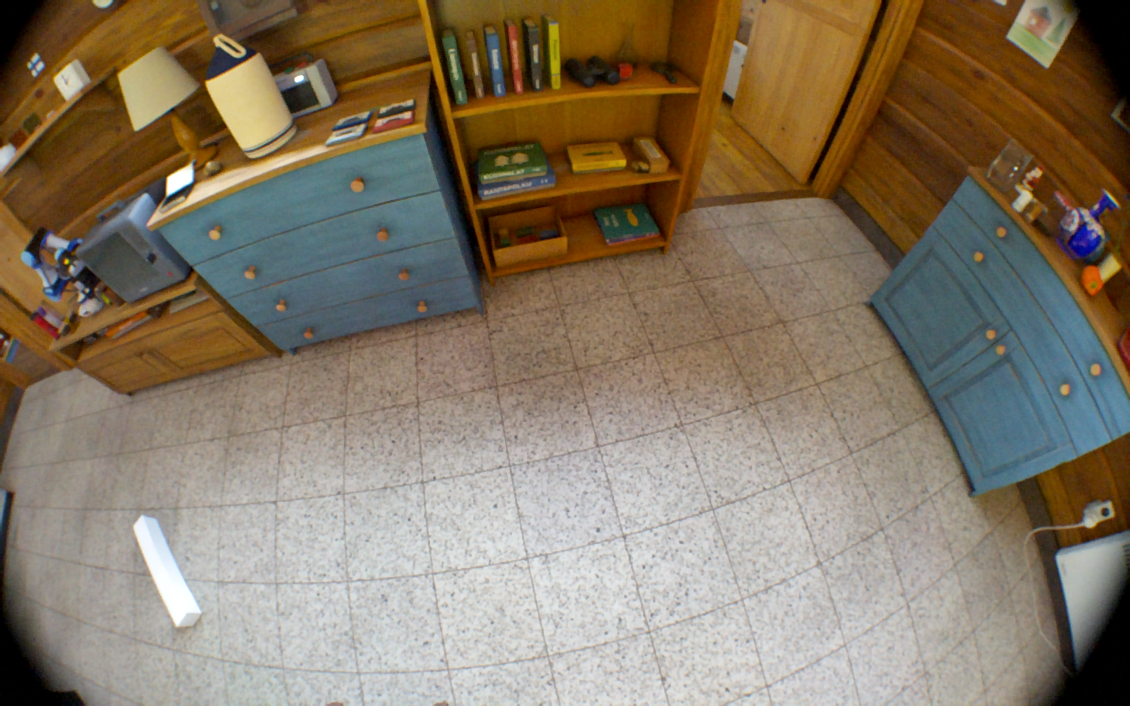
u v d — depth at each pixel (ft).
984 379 2.883
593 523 3.520
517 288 5.176
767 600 2.959
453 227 3.588
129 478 3.641
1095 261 1.719
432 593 3.174
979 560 2.653
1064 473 2.223
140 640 2.397
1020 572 2.364
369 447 4.013
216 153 2.866
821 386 4.160
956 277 3.124
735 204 6.063
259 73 2.138
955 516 3.031
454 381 4.440
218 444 4.010
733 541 3.318
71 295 4.752
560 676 2.734
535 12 3.044
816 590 2.934
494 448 3.982
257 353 4.426
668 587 3.137
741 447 3.841
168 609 2.546
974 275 2.867
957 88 2.935
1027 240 2.090
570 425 4.092
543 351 4.615
